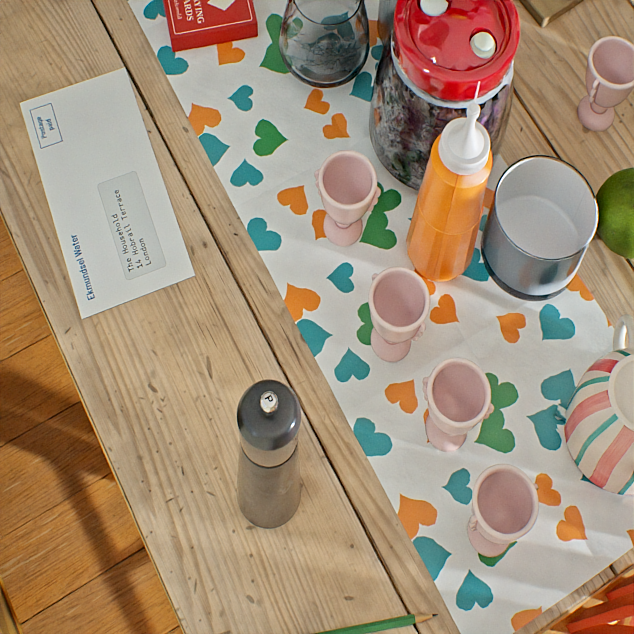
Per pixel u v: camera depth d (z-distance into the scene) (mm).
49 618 1613
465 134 859
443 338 982
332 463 935
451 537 911
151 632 1611
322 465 932
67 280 991
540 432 951
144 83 1080
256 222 1021
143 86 1078
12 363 1770
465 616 886
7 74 1077
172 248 1007
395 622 876
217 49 1099
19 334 1791
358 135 1065
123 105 1067
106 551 1656
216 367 963
